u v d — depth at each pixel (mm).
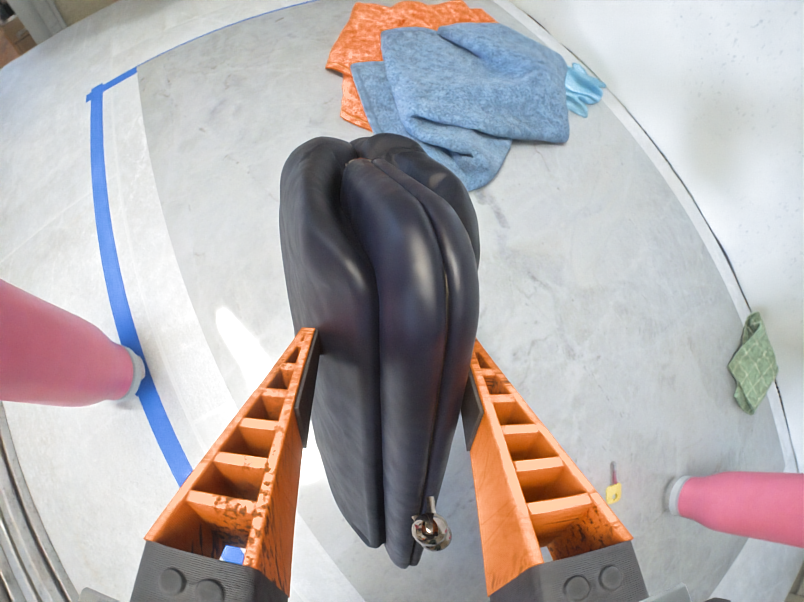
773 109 277
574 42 531
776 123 283
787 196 317
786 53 218
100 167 339
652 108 476
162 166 352
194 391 297
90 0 674
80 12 684
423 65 406
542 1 525
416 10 462
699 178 462
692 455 354
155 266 321
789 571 316
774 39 222
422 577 278
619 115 511
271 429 68
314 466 296
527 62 411
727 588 298
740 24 251
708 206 467
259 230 349
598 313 384
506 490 60
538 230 401
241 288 330
